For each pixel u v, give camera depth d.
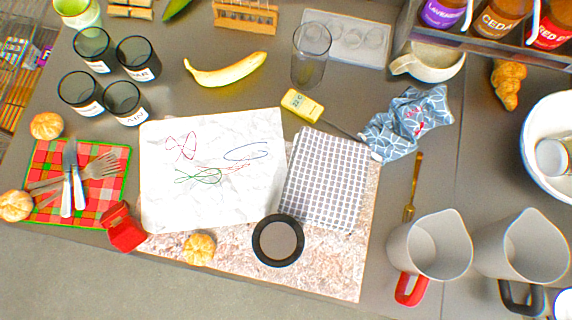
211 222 0.703
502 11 0.617
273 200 0.714
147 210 0.707
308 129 0.673
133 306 1.505
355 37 0.810
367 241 0.698
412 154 0.747
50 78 0.780
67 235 0.696
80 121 0.756
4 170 0.727
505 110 0.774
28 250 1.557
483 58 0.806
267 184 0.723
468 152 0.749
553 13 0.614
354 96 0.778
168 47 0.803
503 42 0.697
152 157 0.735
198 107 0.767
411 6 0.707
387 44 0.796
